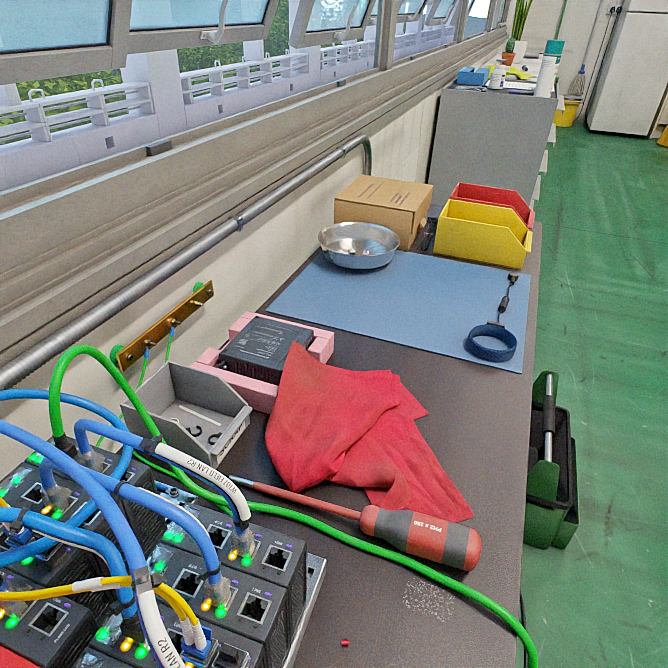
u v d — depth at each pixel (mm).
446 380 616
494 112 1968
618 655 988
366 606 383
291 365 557
